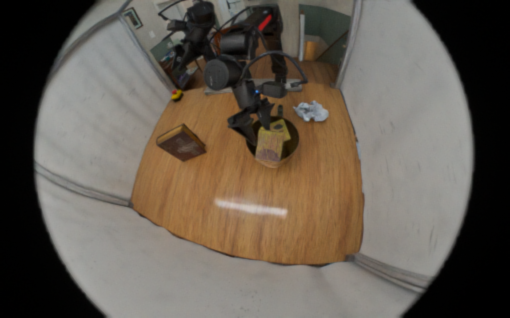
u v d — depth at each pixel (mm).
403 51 107
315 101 562
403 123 196
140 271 126
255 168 518
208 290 162
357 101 454
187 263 255
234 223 441
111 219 263
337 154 481
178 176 561
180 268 217
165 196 528
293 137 441
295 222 409
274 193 466
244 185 497
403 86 166
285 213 429
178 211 489
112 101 393
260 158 327
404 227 143
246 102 278
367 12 148
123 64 377
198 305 105
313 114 576
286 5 1170
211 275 232
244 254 386
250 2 2144
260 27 224
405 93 166
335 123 542
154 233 368
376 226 266
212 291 161
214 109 701
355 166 445
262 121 369
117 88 406
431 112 82
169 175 572
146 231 342
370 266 185
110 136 428
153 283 115
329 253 332
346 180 432
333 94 619
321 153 496
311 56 4406
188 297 120
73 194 150
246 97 272
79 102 182
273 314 108
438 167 71
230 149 573
